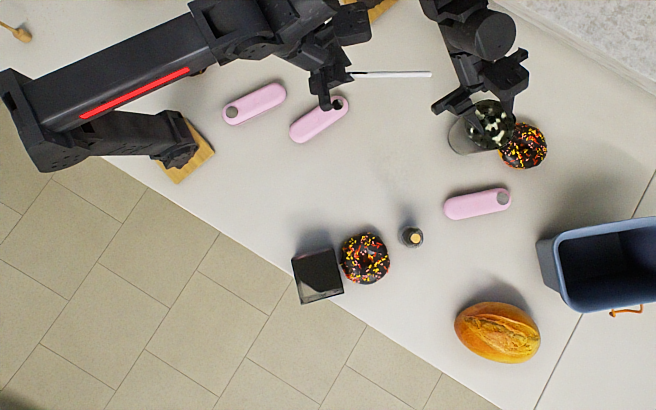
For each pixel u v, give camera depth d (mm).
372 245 934
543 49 1044
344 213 973
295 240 961
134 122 729
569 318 963
